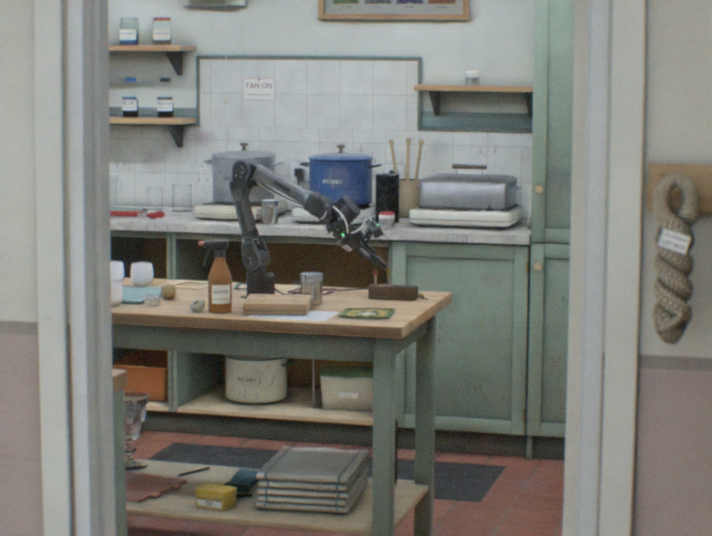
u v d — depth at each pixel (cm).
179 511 520.9
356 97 739.4
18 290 307.8
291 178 750.7
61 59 298.9
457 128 728.8
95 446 311.1
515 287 667.8
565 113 655.2
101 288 308.6
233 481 547.4
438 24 726.8
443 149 732.0
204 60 755.6
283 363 726.4
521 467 665.1
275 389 723.4
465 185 688.3
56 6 297.6
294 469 528.0
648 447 280.8
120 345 517.7
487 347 674.6
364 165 704.7
